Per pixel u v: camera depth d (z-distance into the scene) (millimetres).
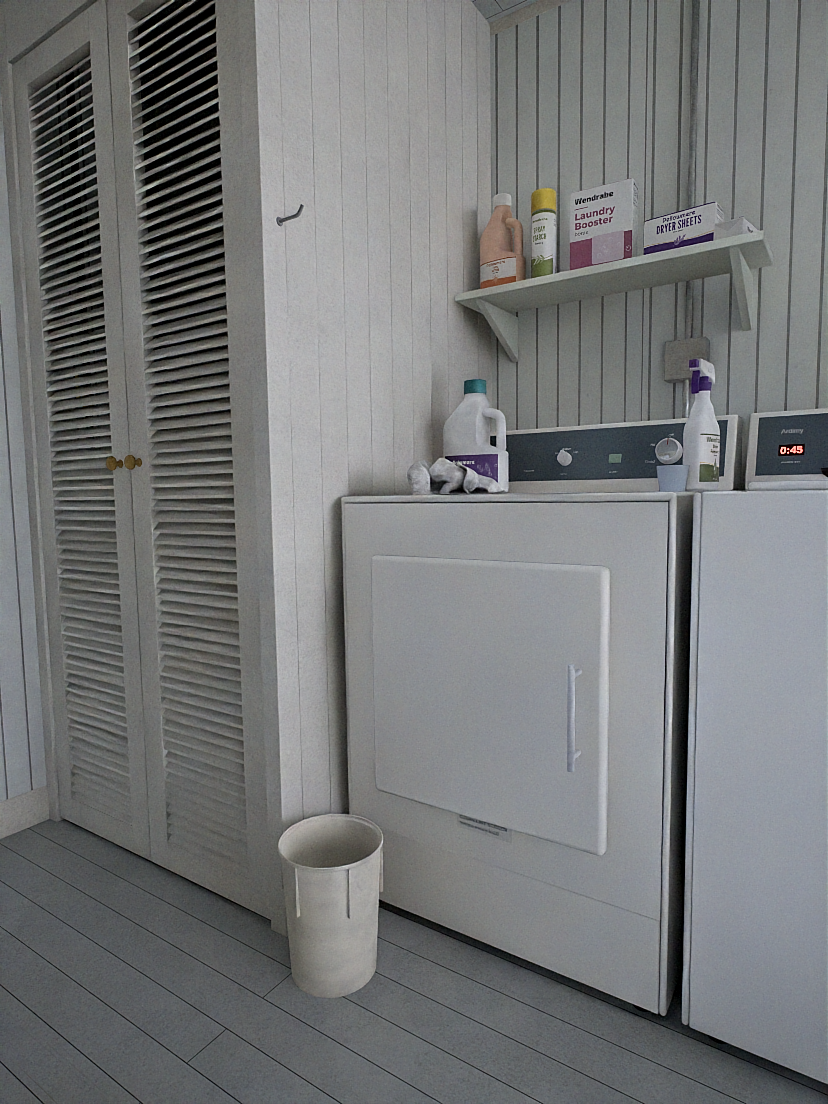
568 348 1903
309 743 1412
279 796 1353
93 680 1751
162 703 1573
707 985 1071
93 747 1772
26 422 1794
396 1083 1033
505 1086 1025
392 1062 1071
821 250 1548
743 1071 1045
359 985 1228
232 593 1399
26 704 1843
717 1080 1029
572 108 1842
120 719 1686
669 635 1059
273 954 1327
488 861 1284
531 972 1267
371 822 1331
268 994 1221
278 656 1328
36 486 1800
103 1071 1062
